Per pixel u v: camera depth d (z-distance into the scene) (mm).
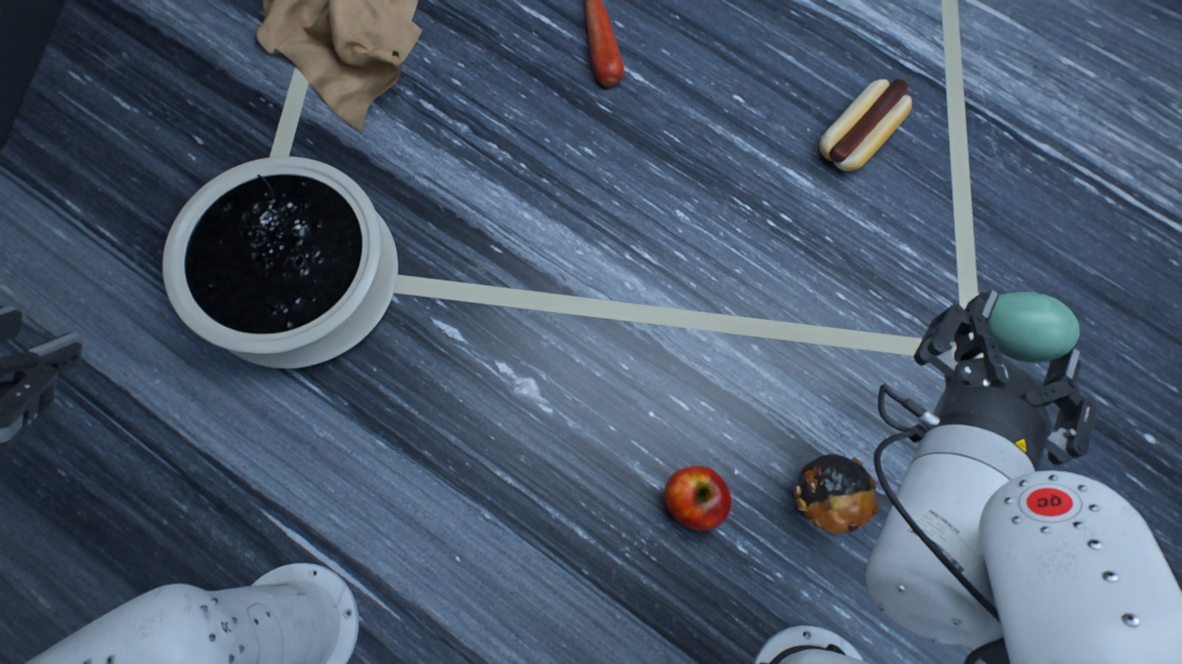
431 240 833
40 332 783
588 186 862
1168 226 869
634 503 745
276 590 602
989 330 592
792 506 749
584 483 750
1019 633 324
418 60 912
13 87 859
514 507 740
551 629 704
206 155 859
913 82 925
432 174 861
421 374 782
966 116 911
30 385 412
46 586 702
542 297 814
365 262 738
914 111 911
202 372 775
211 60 902
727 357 799
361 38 865
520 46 924
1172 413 794
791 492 754
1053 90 927
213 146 863
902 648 709
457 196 852
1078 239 860
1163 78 939
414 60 912
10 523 720
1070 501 355
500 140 878
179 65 898
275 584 631
